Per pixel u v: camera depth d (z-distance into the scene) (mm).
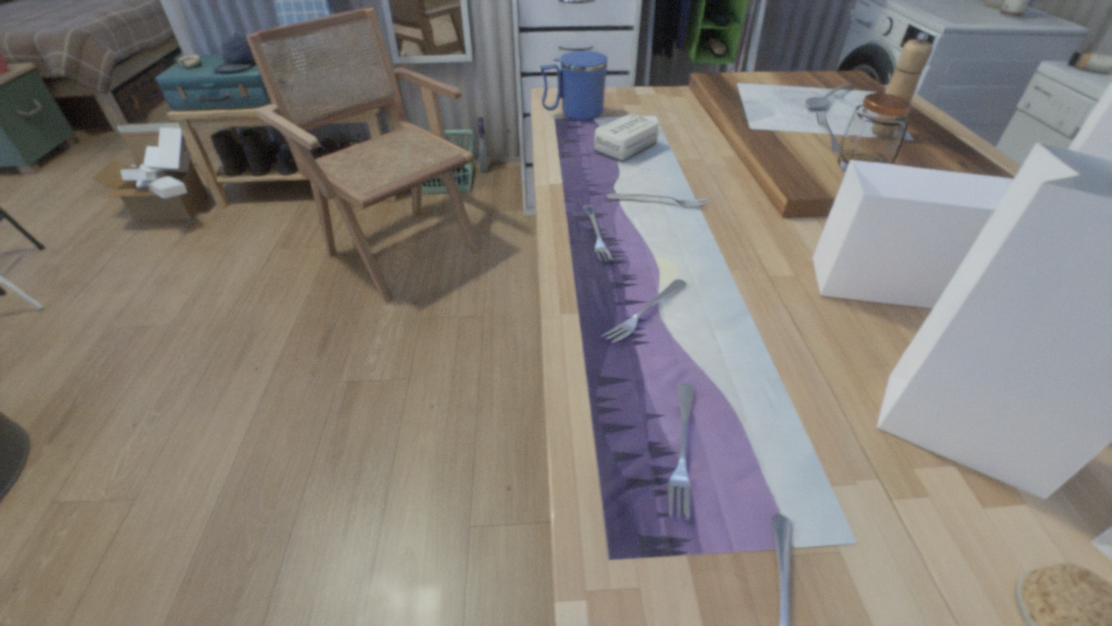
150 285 2073
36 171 2767
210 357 1790
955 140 886
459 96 1893
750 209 775
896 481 451
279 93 1769
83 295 2028
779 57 2550
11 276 2117
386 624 1188
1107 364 357
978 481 451
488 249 2249
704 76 1105
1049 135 1508
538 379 1722
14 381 1706
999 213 399
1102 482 449
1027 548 407
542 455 1514
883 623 369
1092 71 1448
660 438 482
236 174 2429
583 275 657
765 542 411
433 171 1832
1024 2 1851
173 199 2356
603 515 428
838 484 449
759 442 479
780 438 482
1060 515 427
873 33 2140
